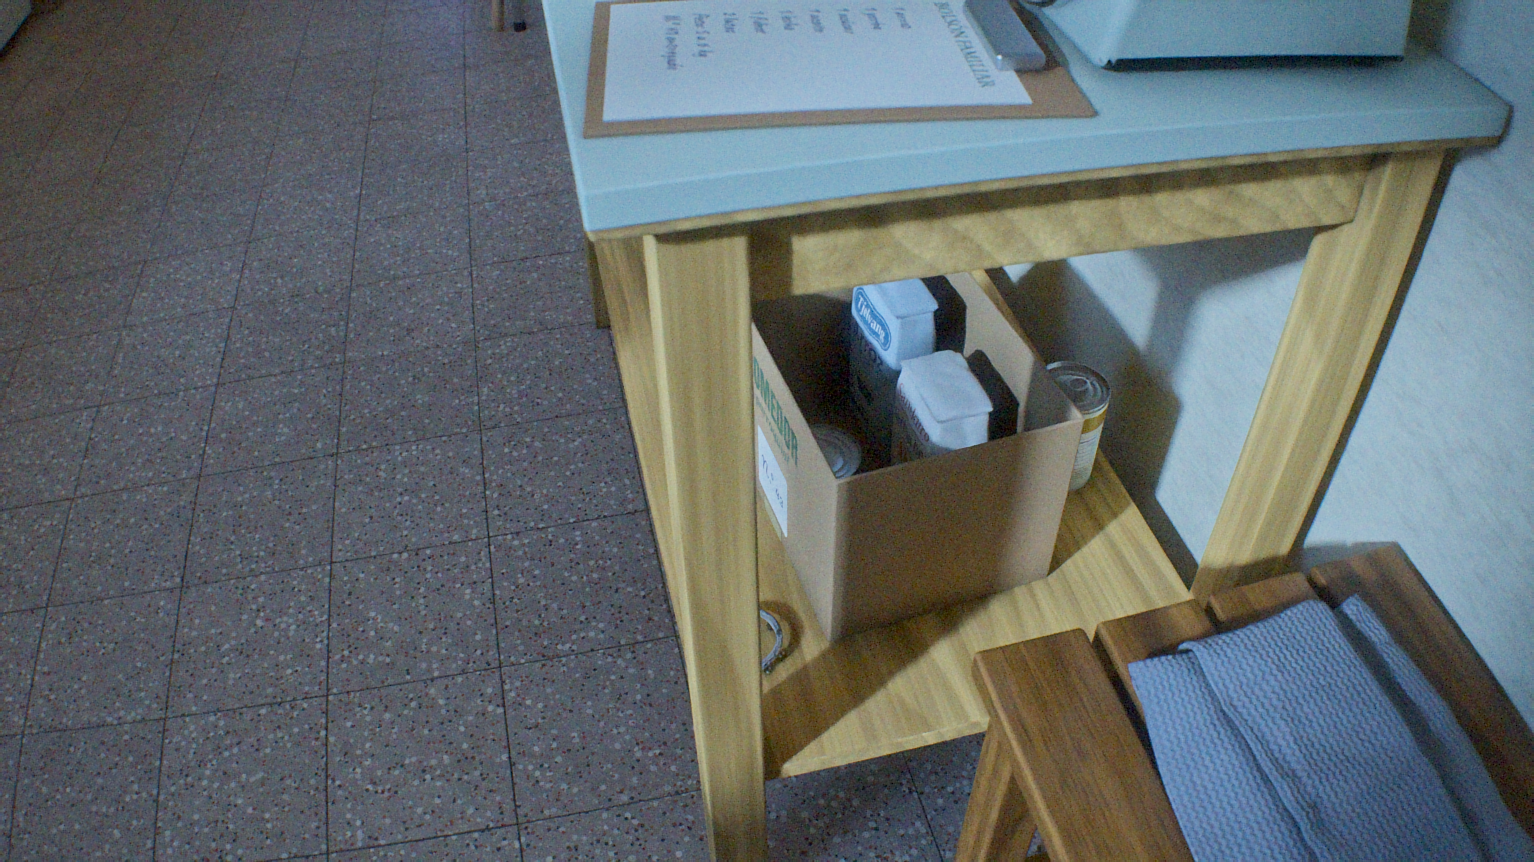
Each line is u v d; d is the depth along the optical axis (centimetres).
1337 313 70.7
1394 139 58.8
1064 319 131.8
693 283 56.3
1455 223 68.0
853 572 94.1
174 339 166.8
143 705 116.4
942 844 107.9
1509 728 65.2
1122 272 115.9
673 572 105.3
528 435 151.4
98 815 105.0
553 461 147.7
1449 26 64.5
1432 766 59.1
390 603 129.4
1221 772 61.8
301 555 134.5
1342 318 70.9
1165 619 73.0
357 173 204.5
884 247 59.6
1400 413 76.8
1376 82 60.2
